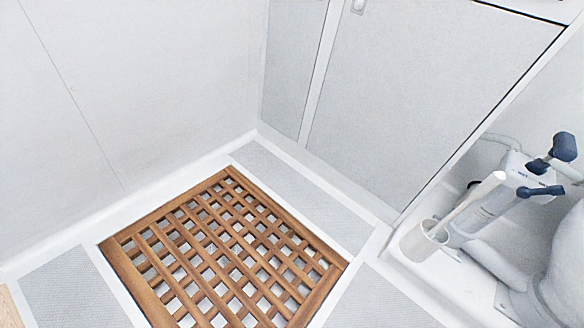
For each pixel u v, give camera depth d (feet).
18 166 1.766
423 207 2.916
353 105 2.516
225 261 2.532
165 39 2.055
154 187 2.846
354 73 2.340
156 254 2.348
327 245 2.693
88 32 1.649
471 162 2.889
